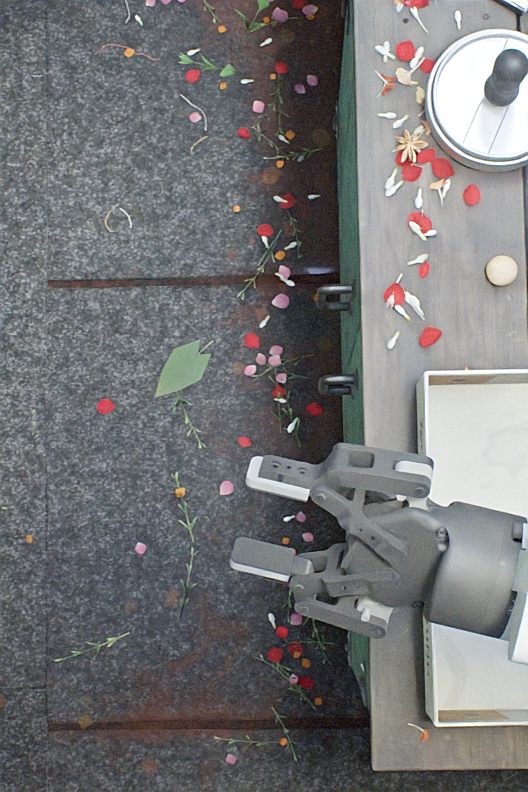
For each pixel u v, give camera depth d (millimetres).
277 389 2022
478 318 1303
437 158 1318
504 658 1264
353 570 853
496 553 814
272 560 872
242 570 871
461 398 1290
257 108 2067
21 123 2074
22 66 2084
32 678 1987
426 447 1206
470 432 1287
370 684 1272
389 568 845
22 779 1972
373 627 879
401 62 1331
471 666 1264
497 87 1235
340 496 821
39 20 2091
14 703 1984
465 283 1307
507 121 1295
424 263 1307
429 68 1327
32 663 1989
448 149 1301
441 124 1287
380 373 1300
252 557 872
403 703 1267
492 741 1261
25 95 2079
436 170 1315
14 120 2075
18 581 2002
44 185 2063
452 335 1302
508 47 1300
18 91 2080
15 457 2021
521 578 793
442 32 1333
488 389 1291
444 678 1264
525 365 1297
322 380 1434
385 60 1328
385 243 1313
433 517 821
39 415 2027
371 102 1328
